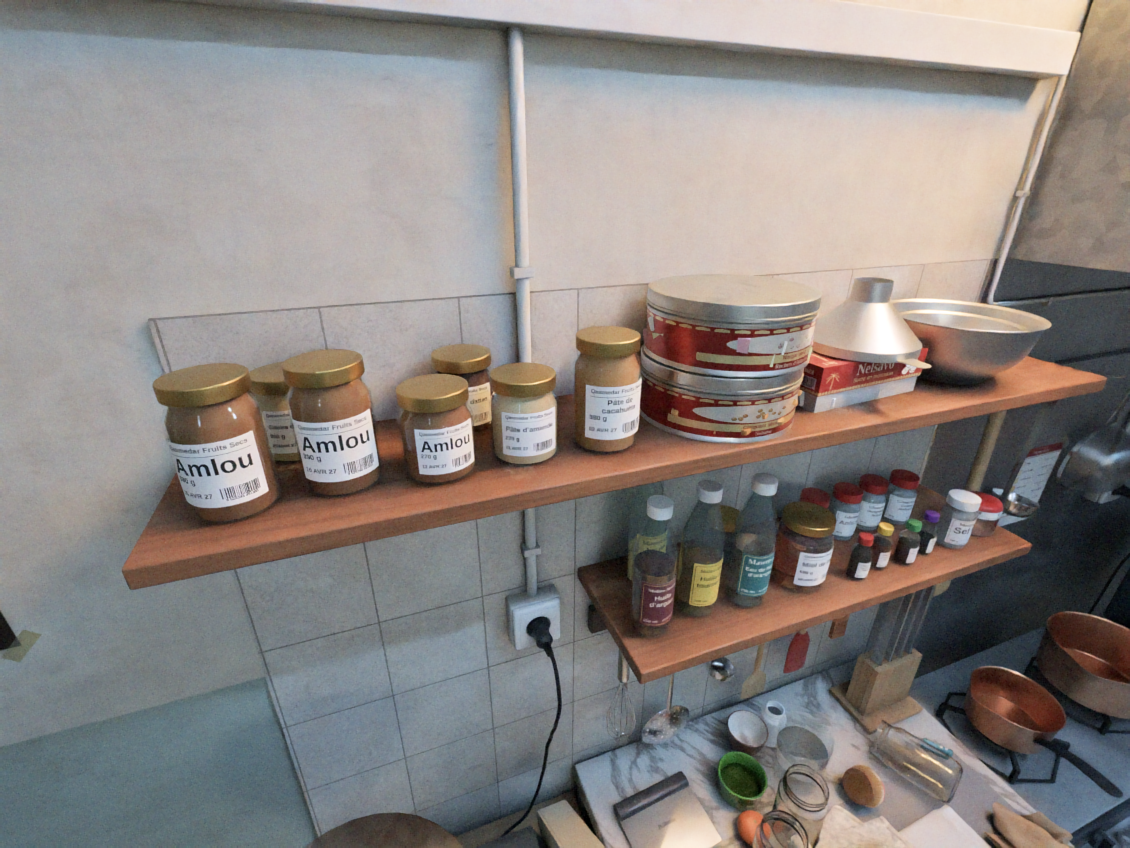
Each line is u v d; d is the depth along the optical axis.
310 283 0.566
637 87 0.603
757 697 1.179
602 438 0.552
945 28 0.669
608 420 0.543
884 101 0.721
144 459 0.576
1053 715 1.119
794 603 0.779
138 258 0.506
